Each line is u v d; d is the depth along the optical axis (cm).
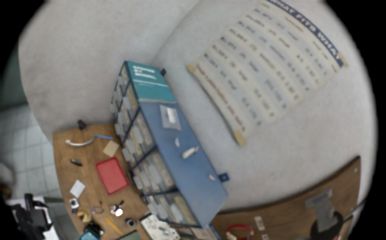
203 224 21.8
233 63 25.4
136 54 39.8
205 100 34.0
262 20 15.6
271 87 20.7
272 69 19.3
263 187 25.6
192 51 33.2
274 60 18.2
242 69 24.3
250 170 28.0
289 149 20.3
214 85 30.5
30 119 54.7
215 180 32.7
